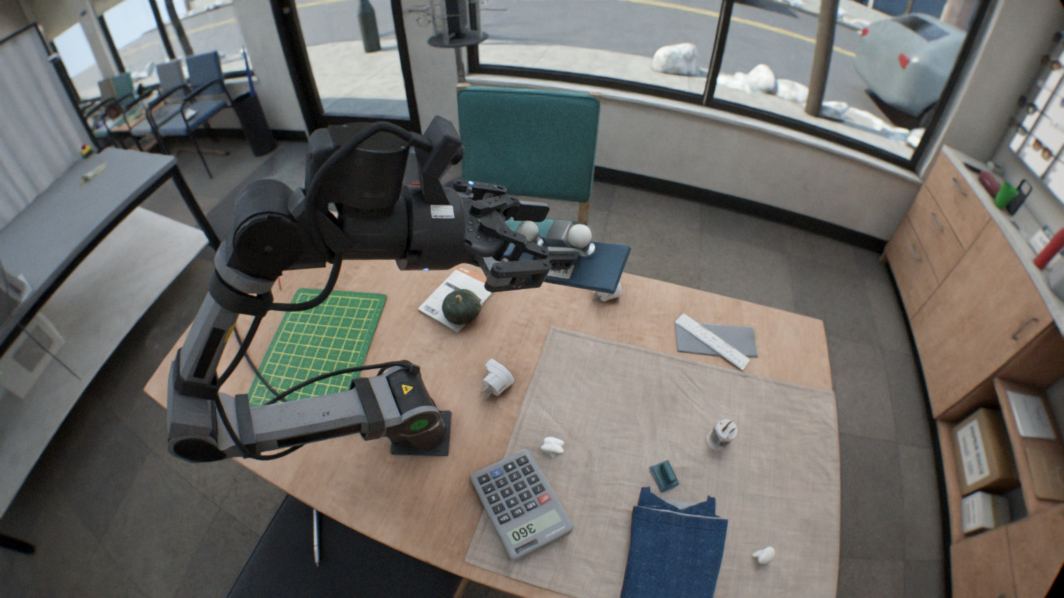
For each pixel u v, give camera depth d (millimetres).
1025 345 750
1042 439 680
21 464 915
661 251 1972
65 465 1155
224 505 1175
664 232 2064
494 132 1213
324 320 797
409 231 331
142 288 1588
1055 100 753
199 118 2416
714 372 698
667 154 2094
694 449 607
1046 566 429
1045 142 836
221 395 420
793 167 1855
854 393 1393
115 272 1678
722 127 1867
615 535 527
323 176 258
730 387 676
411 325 790
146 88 3031
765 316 777
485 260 355
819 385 662
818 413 621
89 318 1462
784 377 681
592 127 1144
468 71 2164
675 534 507
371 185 285
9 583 725
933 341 1285
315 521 752
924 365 1315
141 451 1271
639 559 486
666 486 561
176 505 1145
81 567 881
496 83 2092
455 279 857
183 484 1206
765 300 1748
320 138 265
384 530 538
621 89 1976
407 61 2155
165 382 692
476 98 1150
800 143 1749
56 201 1366
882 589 860
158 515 1105
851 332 1597
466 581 909
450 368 726
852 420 1315
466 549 523
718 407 652
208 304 299
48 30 2678
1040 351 718
